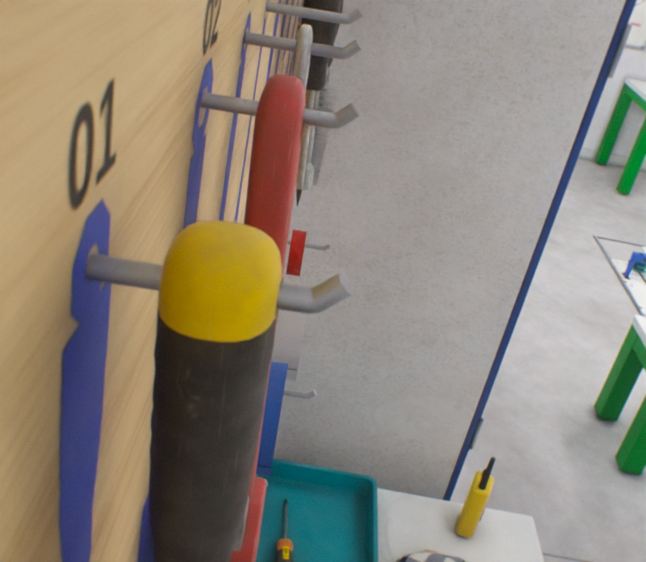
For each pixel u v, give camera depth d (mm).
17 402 136
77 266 156
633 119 6468
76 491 194
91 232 161
